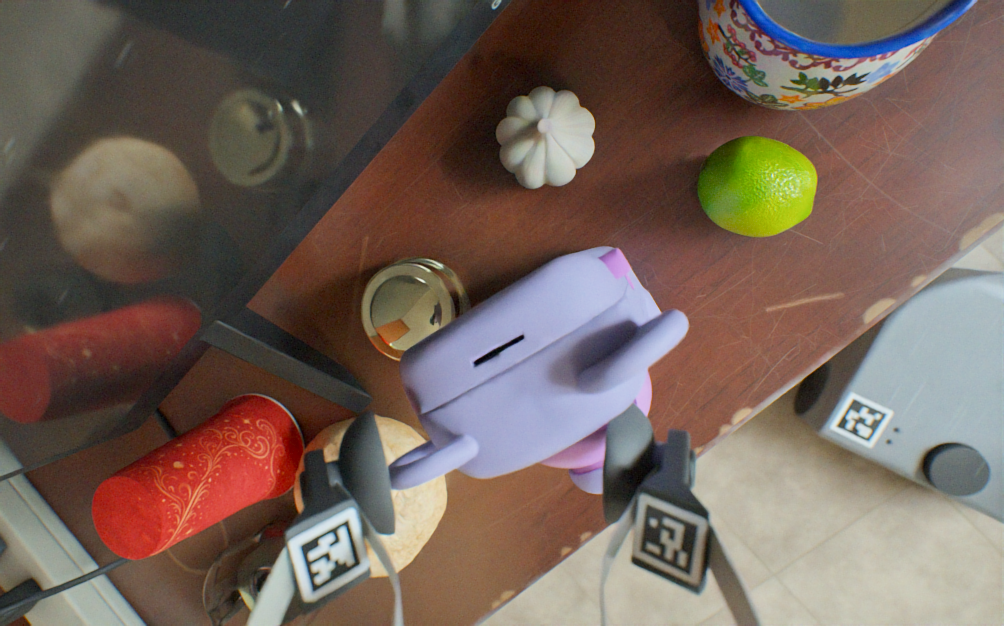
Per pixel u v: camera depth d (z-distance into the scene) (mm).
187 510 314
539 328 167
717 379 324
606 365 150
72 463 462
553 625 1122
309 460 169
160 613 454
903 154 289
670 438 169
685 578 142
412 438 355
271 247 296
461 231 355
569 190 335
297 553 140
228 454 348
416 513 341
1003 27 273
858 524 958
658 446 174
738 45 240
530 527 364
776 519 991
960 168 283
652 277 328
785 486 982
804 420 963
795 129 301
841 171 297
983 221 283
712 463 1010
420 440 362
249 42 175
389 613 398
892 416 784
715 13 244
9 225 164
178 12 149
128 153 175
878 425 790
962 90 280
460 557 379
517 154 304
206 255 255
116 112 160
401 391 377
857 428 798
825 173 299
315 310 388
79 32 135
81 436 308
